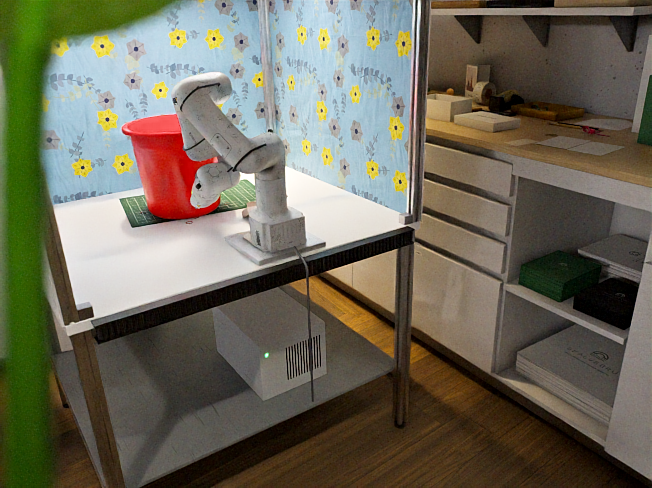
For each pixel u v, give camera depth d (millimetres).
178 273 1376
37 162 173
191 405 1727
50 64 180
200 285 1314
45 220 176
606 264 1911
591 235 2121
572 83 2218
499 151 1779
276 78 2136
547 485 1699
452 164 1962
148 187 1673
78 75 1806
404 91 1576
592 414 1828
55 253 1112
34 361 174
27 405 174
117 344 2051
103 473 1364
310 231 1603
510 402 2050
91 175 1925
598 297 1710
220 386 1809
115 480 1370
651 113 1679
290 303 1889
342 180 1937
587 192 1561
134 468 1498
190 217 1704
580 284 1809
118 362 1947
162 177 1632
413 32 1452
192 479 1761
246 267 1397
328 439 1904
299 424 1976
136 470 1492
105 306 1235
